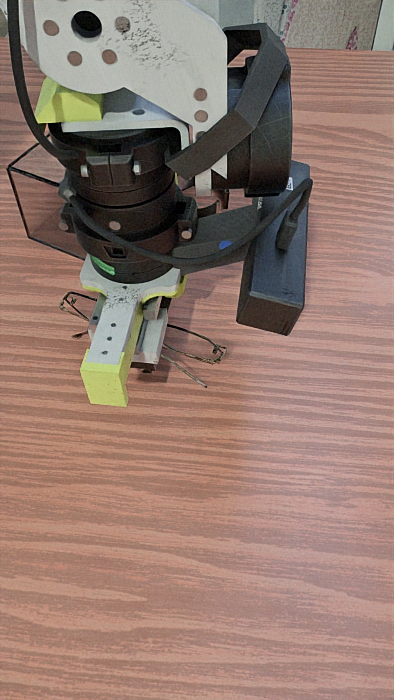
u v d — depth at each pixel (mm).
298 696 313
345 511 376
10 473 395
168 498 383
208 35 234
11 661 325
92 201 308
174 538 367
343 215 558
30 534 369
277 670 321
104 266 345
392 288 498
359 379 440
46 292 500
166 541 365
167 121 276
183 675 320
